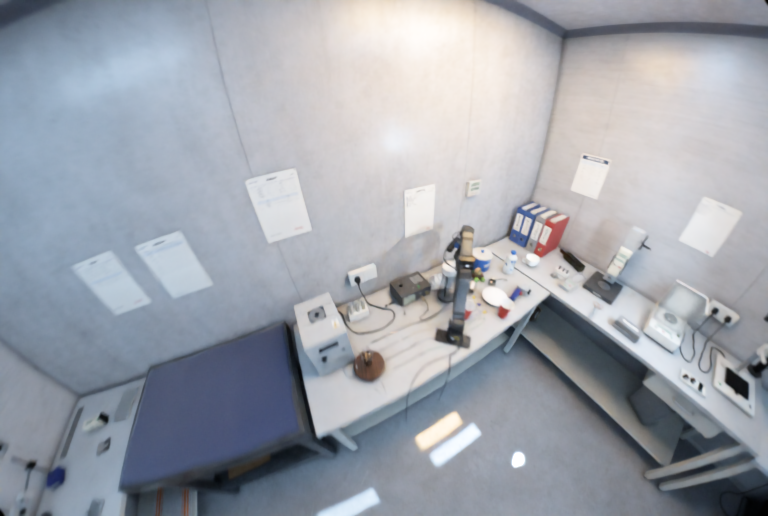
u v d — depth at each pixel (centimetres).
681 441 77.9
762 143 35.9
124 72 39.9
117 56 36.7
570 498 80.1
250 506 91.1
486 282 139.0
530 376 150.6
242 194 77.4
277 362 96.4
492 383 151.6
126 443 59.9
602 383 119.4
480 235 165.3
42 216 41.2
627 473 79.0
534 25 90.6
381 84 79.5
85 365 69.1
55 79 29.1
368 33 66.8
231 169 71.2
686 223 78.2
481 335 106.6
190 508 75.4
